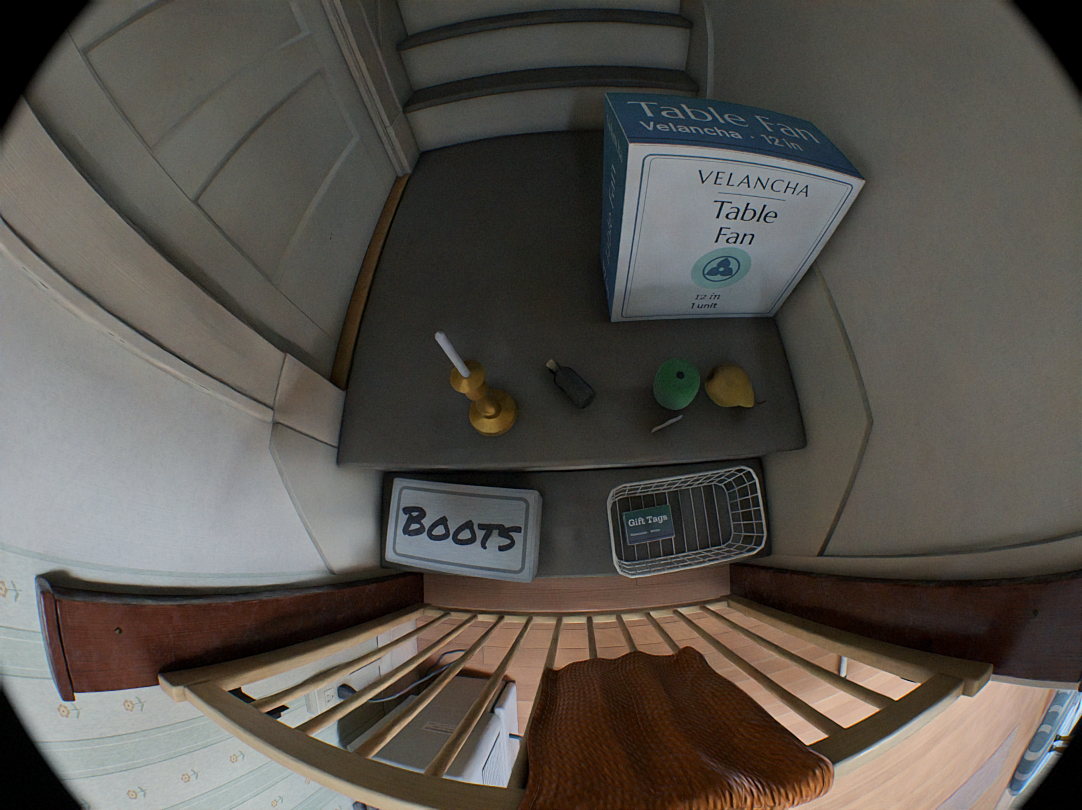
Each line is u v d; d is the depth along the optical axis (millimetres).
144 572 193
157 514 235
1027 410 124
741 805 106
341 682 473
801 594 496
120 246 158
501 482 787
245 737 134
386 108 705
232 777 160
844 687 212
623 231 451
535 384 643
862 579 354
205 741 161
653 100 361
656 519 699
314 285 606
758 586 670
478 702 314
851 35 183
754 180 347
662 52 721
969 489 206
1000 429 164
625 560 709
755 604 628
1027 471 120
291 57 340
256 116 332
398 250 799
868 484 405
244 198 382
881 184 289
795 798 96
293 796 238
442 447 618
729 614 804
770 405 594
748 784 122
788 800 97
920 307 280
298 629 401
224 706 155
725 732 200
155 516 231
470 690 690
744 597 733
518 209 808
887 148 248
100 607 100
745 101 560
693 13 555
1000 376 162
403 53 688
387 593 701
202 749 148
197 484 310
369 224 797
